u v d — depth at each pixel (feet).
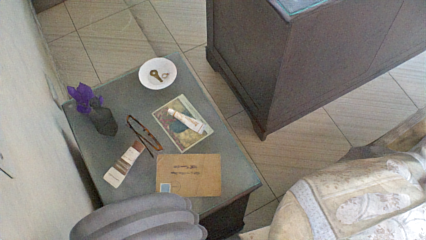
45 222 1.706
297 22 3.457
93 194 3.809
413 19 4.785
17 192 1.515
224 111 5.798
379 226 2.916
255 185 3.374
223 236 4.688
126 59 6.228
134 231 1.467
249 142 5.570
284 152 5.498
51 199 2.035
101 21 6.601
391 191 3.109
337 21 3.816
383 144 5.518
